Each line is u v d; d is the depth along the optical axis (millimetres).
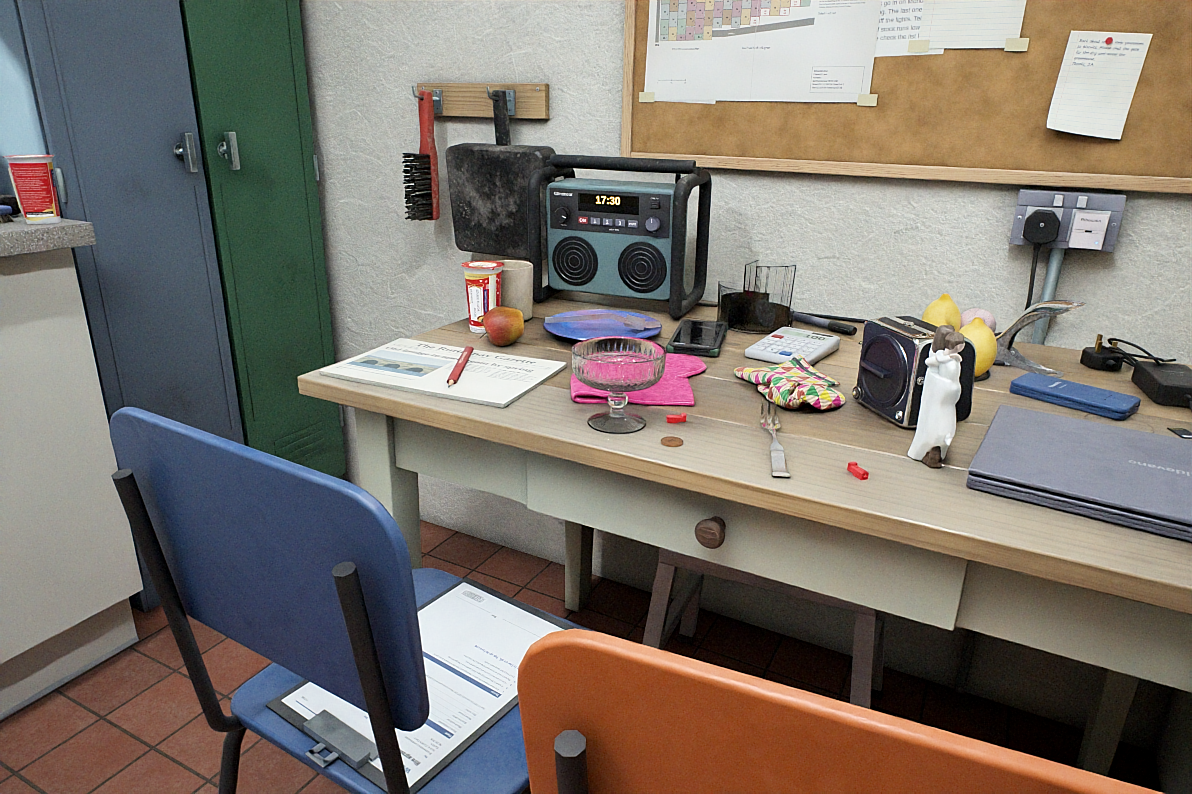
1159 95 1159
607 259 1429
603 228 1409
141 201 1593
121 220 1564
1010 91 1245
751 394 1041
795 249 1494
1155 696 1427
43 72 1396
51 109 1418
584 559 1790
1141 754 1450
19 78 1410
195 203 1698
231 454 631
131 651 1666
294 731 858
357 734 845
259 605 710
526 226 1673
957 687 1580
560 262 1464
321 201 2037
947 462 848
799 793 393
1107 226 1215
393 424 1101
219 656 1656
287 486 605
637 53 1511
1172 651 709
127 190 1564
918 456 846
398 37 1776
